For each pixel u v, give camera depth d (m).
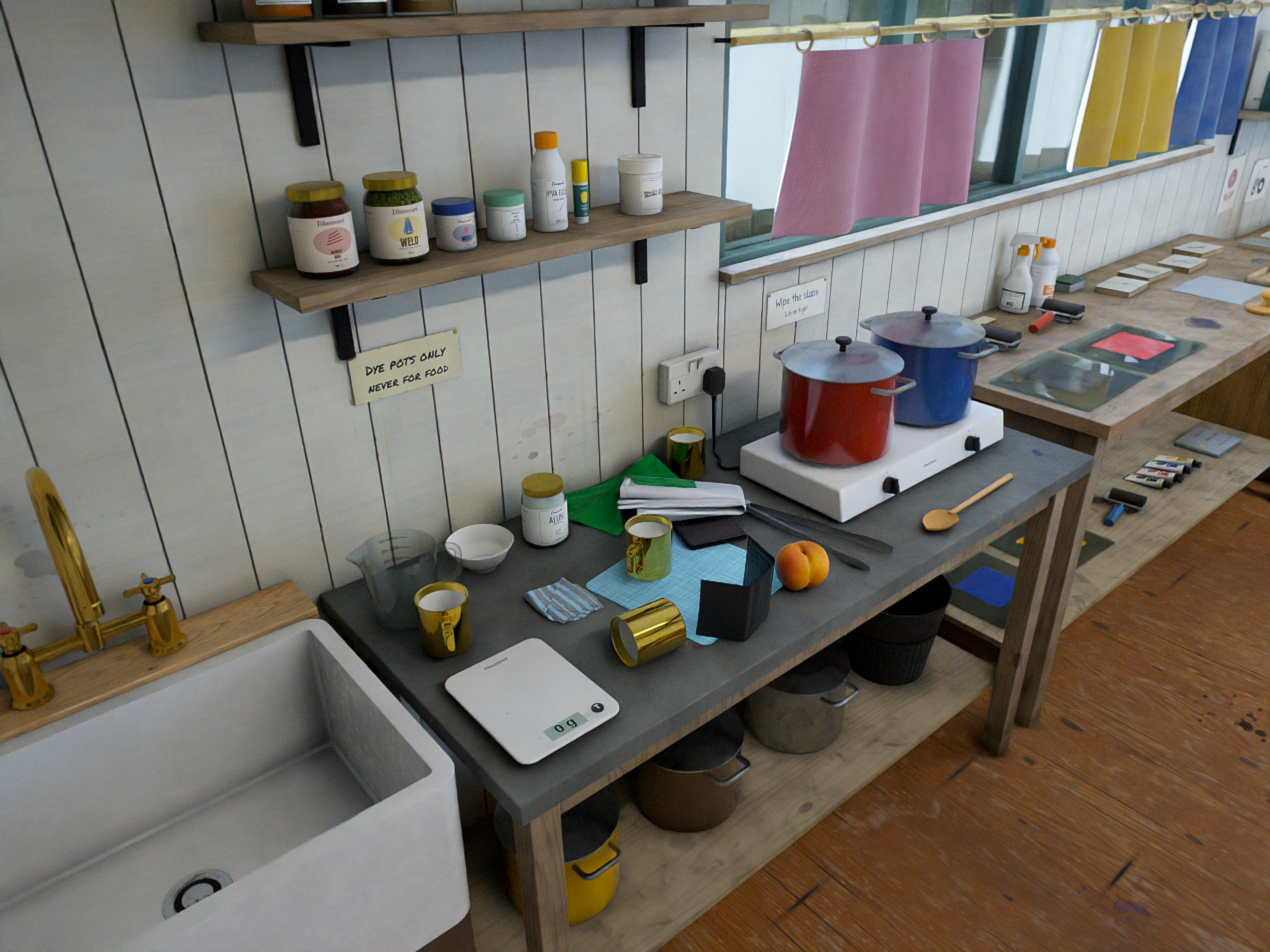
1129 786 2.247
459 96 1.432
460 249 1.396
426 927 1.217
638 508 1.714
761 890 2.011
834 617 1.497
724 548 1.681
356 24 1.106
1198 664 2.641
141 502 1.339
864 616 1.650
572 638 1.459
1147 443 3.421
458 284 1.547
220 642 1.387
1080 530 2.156
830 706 1.981
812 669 2.034
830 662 2.058
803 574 1.519
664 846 1.857
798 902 1.982
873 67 1.930
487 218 1.442
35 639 1.311
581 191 1.520
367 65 1.326
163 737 1.337
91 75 1.122
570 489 1.878
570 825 1.667
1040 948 1.876
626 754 1.262
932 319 1.936
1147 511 2.984
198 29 1.174
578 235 1.475
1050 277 2.659
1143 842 2.101
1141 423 2.200
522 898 1.348
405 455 1.598
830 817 2.184
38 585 1.289
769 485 1.857
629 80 1.622
